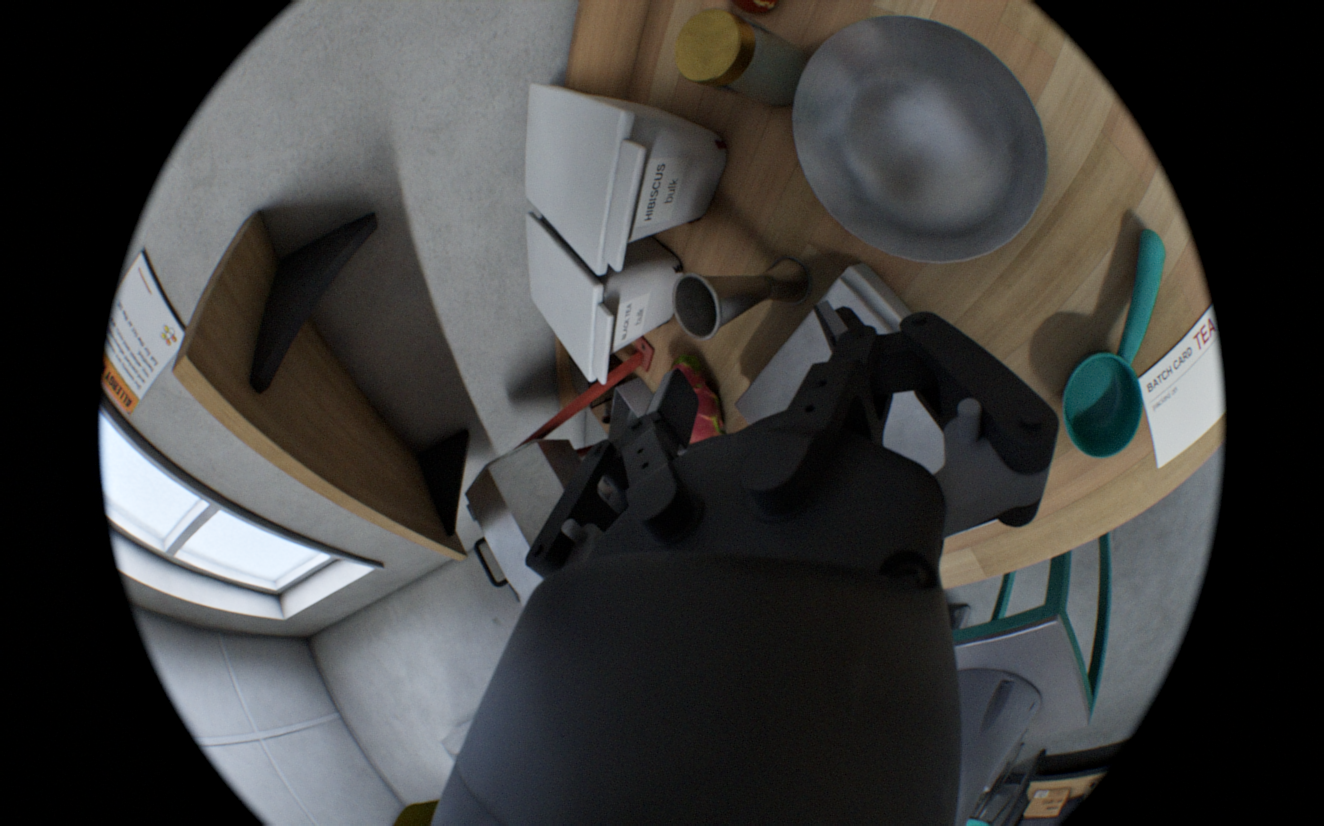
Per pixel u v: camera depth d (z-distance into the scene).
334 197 0.180
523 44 0.172
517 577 0.414
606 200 0.203
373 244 0.259
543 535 0.101
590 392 0.520
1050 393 0.120
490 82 0.195
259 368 0.123
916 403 0.180
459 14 0.103
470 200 0.306
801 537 0.052
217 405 0.080
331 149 0.138
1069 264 0.079
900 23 0.052
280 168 0.103
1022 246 0.103
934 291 0.171
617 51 0.216
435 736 0.791
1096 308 0.072
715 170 0.247
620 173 0.181
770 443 0.062
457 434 0.640
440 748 0.766
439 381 0.505
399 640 0.964
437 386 0.510
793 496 0.054
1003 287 0.127
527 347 0.593
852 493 0.052
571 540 0.100
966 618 0.911
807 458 0.055
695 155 0.218
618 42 0.205
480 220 0.337
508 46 0.166
